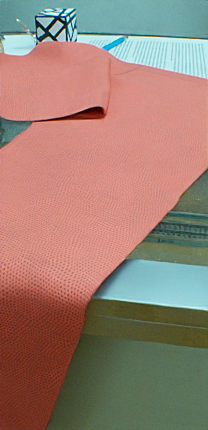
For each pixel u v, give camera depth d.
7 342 0.264
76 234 0.274
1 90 0.444
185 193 2.227
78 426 0.344
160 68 0.531
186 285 0.254
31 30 2.379
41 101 0.436
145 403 0.317
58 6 2.294
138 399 0.316
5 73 0.506
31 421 0.293
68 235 0.273
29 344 0.260
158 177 0.327
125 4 2.233
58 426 0.349
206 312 0.239
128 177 0.327
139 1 2.214
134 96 0.453
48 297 0.243
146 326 0.252
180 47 0.618
